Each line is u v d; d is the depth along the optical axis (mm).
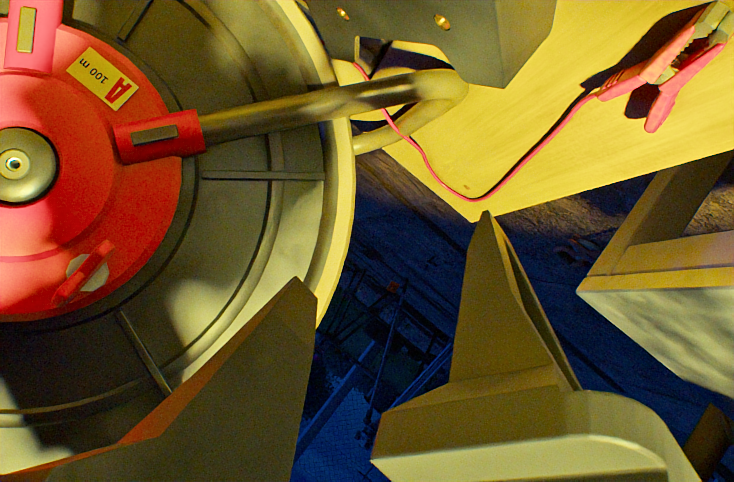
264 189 334
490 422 61
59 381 304
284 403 153
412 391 4366
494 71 164
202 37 332
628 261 431
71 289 267
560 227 2091
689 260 363
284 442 150
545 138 379
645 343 459
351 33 202
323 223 336
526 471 60
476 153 465
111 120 297
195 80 329
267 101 316
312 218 338
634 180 1547
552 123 360
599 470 56
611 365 3090
